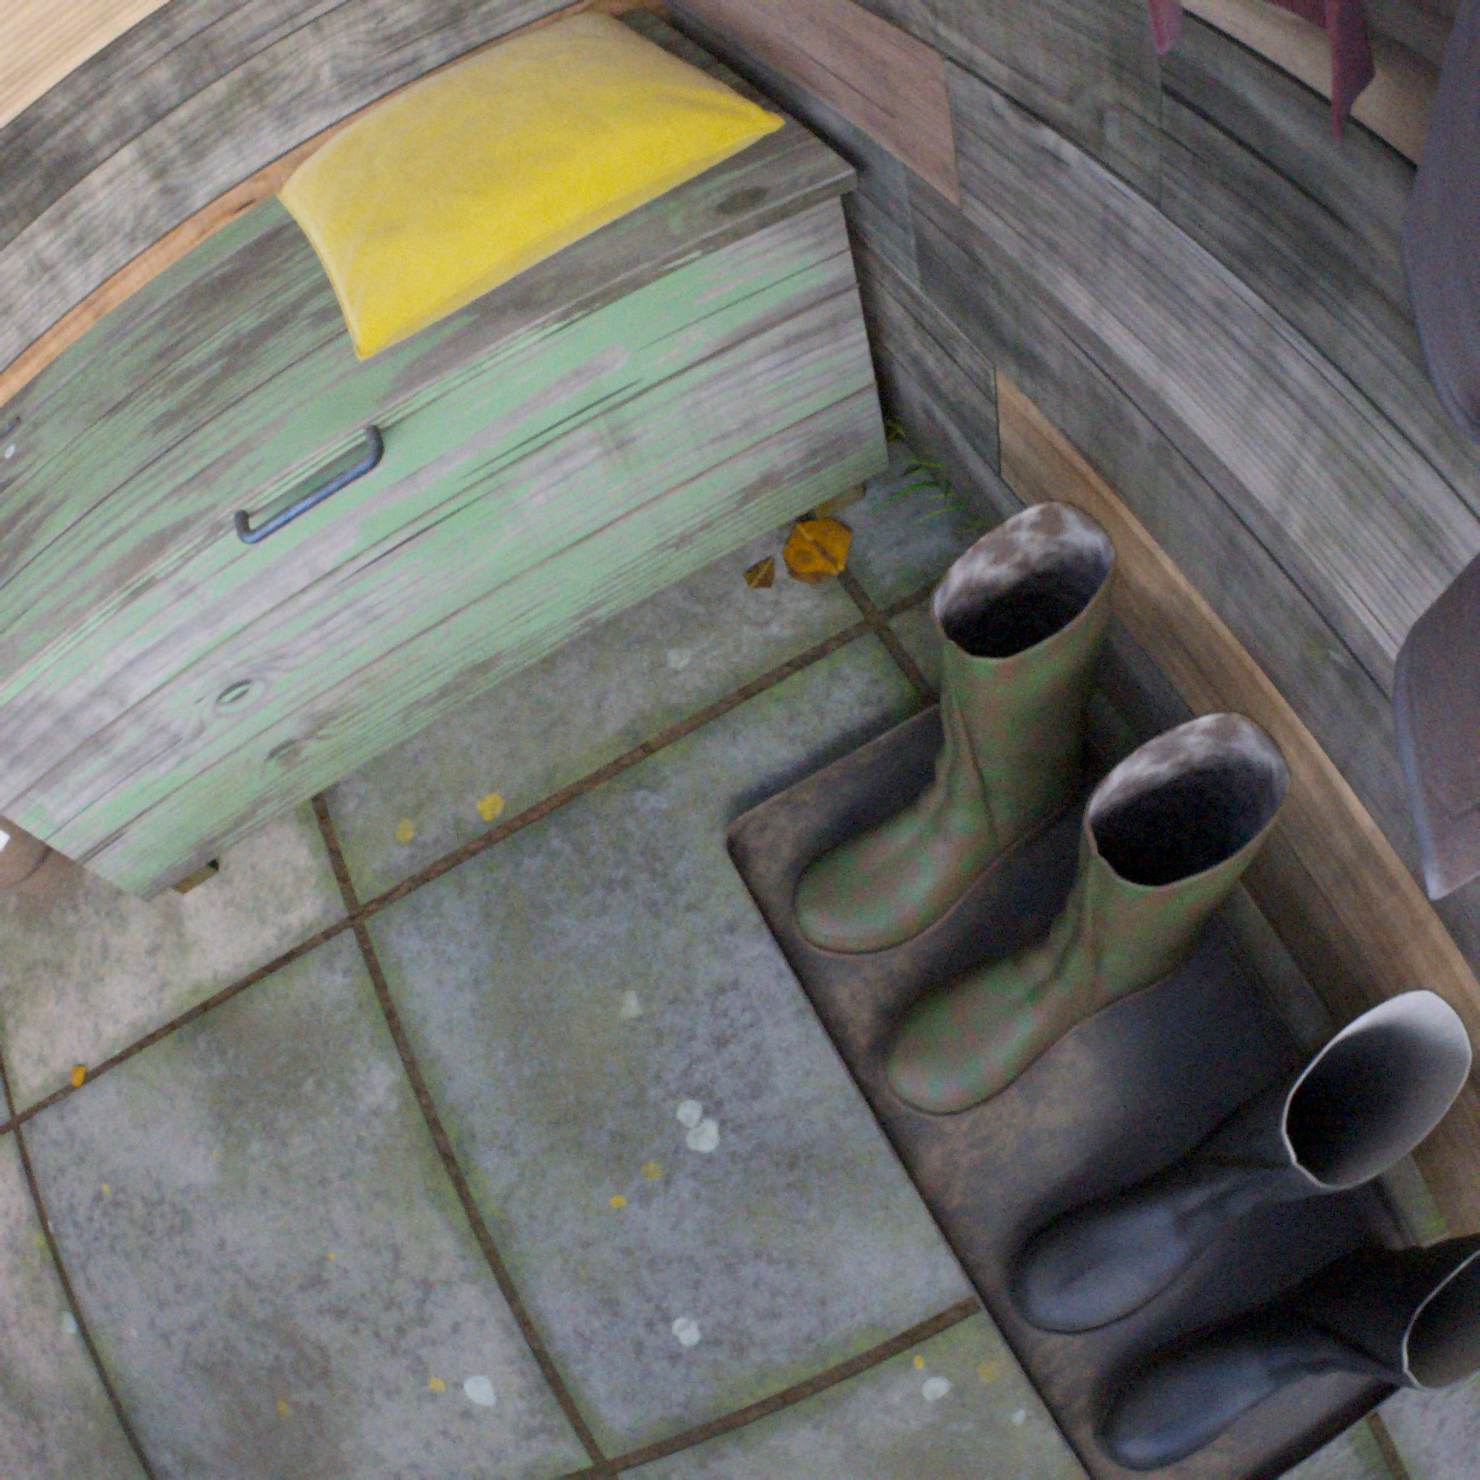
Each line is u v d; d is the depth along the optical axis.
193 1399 0.901
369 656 1.015
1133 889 0.621
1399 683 0.275
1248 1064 0.886
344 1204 0.981
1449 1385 0.442
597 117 0.750
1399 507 0.471
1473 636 0.226
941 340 0.927
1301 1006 0.898
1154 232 0.539
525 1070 1.010
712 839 1.073
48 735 0.862
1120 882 0.622
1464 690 0.231
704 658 1.157
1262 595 0.655
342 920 1.113
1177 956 0.830
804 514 1.213
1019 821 0.951
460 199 0.739
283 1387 0.900
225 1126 1.036
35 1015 1.138
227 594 0.866
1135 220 0.548
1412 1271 0.550
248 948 1.119
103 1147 1.047
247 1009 1.088
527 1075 1.008
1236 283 0.498
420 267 0.740
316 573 0.903
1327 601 0.584
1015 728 0.785
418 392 0.790
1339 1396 0.730
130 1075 1.080
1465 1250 0.495
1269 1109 0.584
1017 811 0.926
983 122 0.629
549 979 1.044
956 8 0.563
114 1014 1.117
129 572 0.778
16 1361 0.932
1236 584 0.680
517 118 0.761
